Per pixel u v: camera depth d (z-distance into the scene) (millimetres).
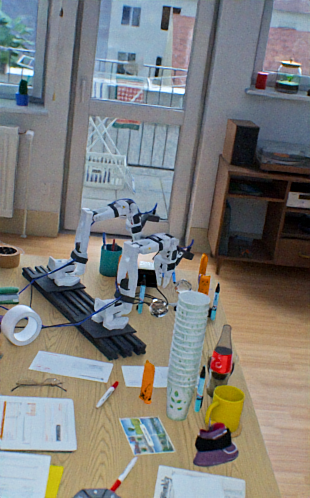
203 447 1744
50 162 4977
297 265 4827
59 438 1783
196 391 2077
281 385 3657
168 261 2394
